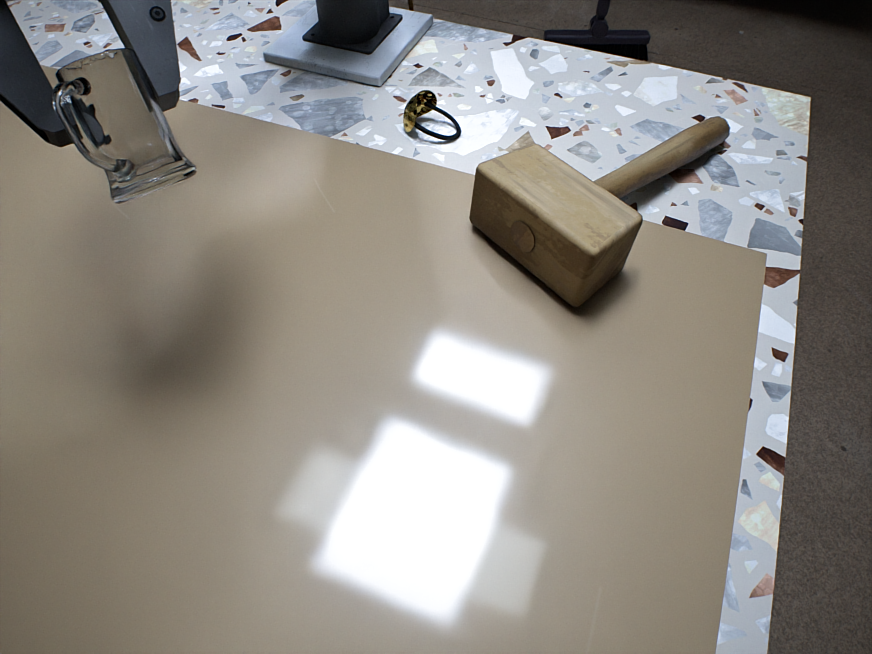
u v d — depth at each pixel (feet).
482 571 1.149
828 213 5.336
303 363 1.435
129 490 1.253
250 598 1.125
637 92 2.091
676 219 1.717
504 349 1.450
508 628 1.089
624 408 1.351
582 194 1.474
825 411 4.169
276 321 1.510
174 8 2.511
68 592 1.133
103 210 1.762
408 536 1.190
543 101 2.065
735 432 1.311
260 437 1.322
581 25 7.328
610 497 1.230
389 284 1.576
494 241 1.621
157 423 1.345
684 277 1.576
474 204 1.610
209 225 1.716
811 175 5.642
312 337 1.479
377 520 1.210
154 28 1.032
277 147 1.922
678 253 1.626
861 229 5.214
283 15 2.453
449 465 1.278
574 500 1.228
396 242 1.665
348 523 1.207
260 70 2.209
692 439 1.303
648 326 1.484
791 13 7.486
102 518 1.218
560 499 1.230
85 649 1.074
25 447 1.313
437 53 2.258
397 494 1.242
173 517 1.218
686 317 1.498
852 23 7.340
